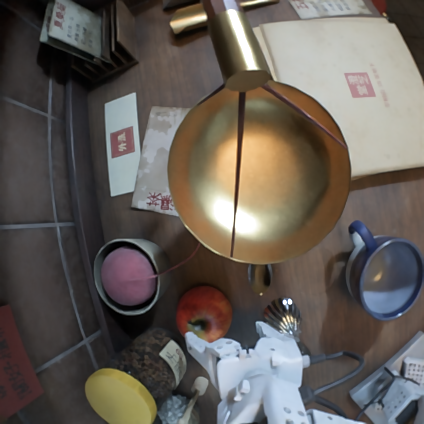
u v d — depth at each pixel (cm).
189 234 36.0
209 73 35.4
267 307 33.9
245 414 13.5
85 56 33.0
